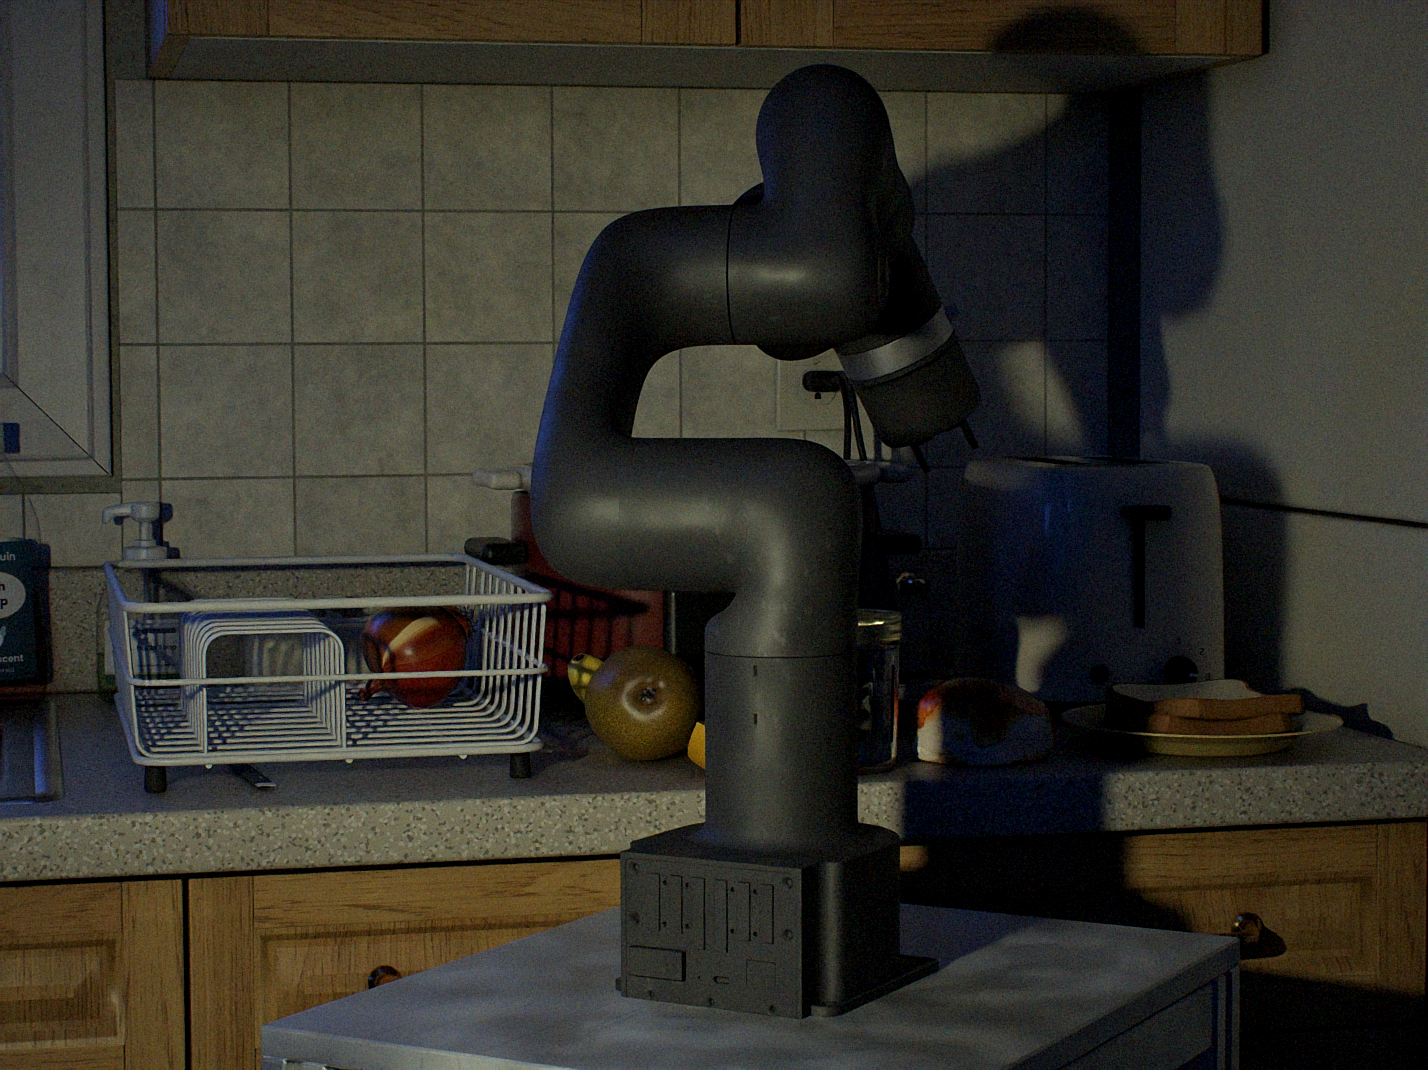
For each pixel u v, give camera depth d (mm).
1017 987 1476
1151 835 1870
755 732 1455
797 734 1453
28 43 2253
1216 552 2082
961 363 1879
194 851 1698
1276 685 2184
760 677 1452
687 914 1437
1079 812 1822
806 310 1597
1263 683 2206
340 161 2317
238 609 1742
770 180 1618
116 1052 1727
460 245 2343
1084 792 1822
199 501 2308
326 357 2324
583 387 1518
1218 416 2280
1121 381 2488
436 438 2348
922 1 2094
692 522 1453
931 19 2096
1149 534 2062
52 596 2274
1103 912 1871
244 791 1769
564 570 1485
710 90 2383
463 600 1773
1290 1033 1902
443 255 2341
